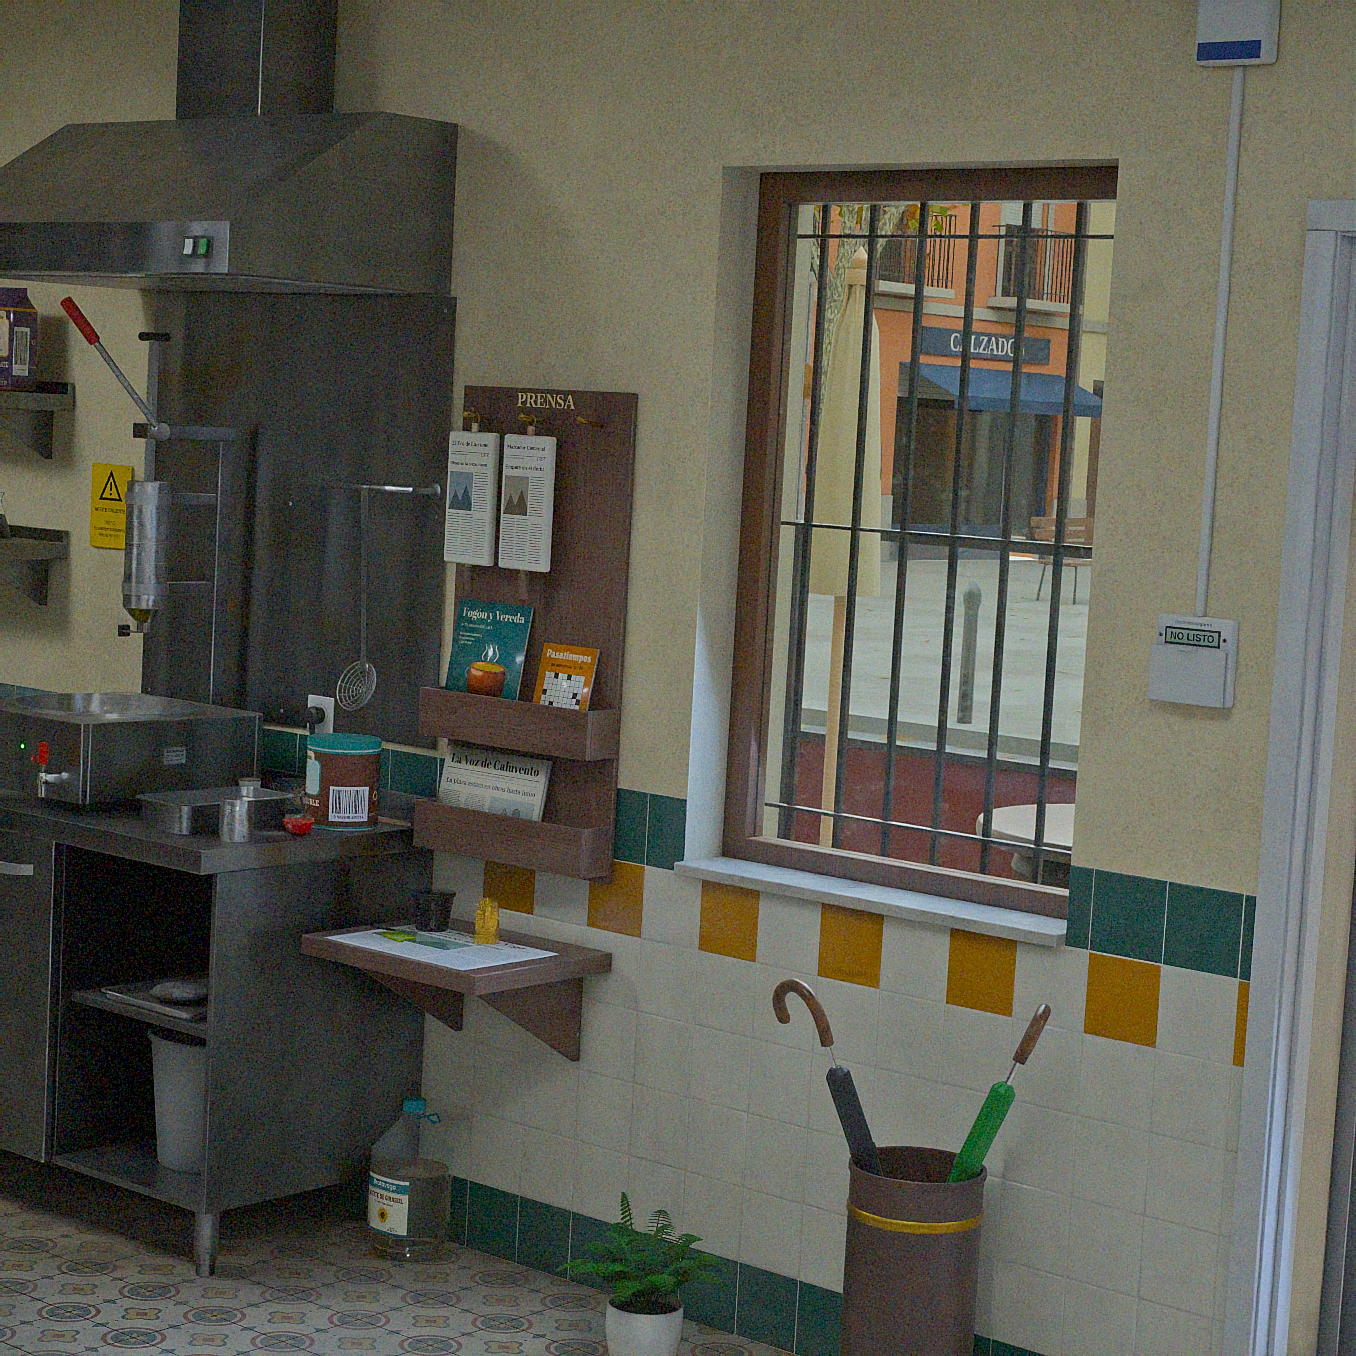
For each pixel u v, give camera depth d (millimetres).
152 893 6071
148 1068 6113
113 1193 6265
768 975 5441
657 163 5554
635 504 5623
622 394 5608
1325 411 4632
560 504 5728
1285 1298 4845
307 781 5901
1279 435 4692
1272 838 4708
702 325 5494
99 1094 6015
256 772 6205
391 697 6086
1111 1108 4948
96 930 5964
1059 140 4950
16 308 6660
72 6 6727
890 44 5178
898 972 5239
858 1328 4931
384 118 5732
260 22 5960
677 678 5568
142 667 6631
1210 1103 4820
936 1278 4881
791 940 5401
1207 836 4808
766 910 5439
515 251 5812
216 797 5937
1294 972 4746
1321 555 4667
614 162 5627
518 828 5716
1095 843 4954
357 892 5864
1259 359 4711
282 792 5937
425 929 5804
